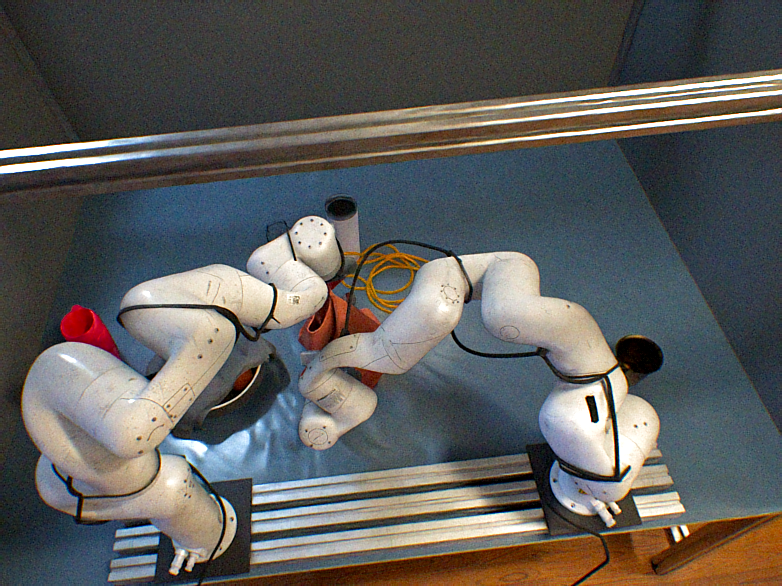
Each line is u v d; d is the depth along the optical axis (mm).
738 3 1183
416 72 1661
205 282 731
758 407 1241
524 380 1308
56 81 1569
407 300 845
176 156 281
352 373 1149
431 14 1526
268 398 1313
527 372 1320
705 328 1367
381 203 1678
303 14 1490
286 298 820
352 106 1732
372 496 1165
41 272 1476
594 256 1517
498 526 1082
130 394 611
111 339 1326
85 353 646
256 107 1700
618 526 1066
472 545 1102
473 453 1211
